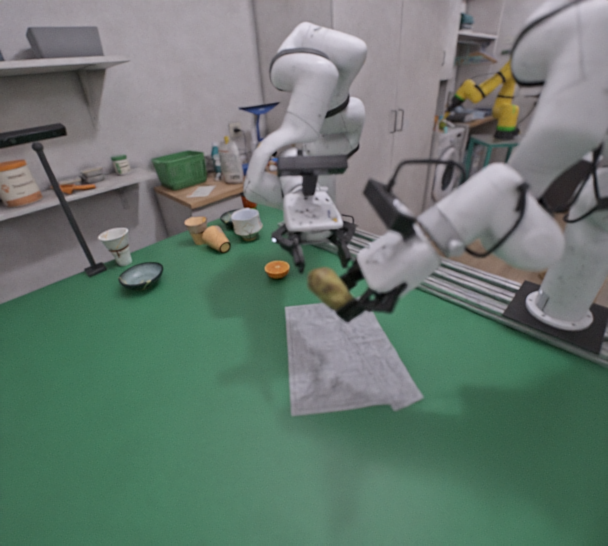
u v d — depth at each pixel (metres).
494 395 0.546
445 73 2.600
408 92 1.976
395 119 1.921
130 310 0.832
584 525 0.376
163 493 0.447
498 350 0.632
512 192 0.383
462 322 0.710
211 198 1.432
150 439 0.520
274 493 0.440
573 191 2.939
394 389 0.572
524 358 0.609
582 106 0.340
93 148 1.394
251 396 0.583
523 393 0.544
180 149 1.679
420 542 0.379
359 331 0.708
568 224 0.572
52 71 1.153
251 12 1.669
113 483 0.461
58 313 0.841
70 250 1.474
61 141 1.301
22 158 1.229
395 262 0.436
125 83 1.389
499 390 0.554
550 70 0.375
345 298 0.478
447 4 1.938
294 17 1.506
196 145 1.734
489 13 3.077
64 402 0.592
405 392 0.563
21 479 0.470
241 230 1.091
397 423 0.518
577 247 0.556
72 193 1.240
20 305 0.886
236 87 1.772
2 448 0.515
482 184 0.398
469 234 0.411
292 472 0.463
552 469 0.435
